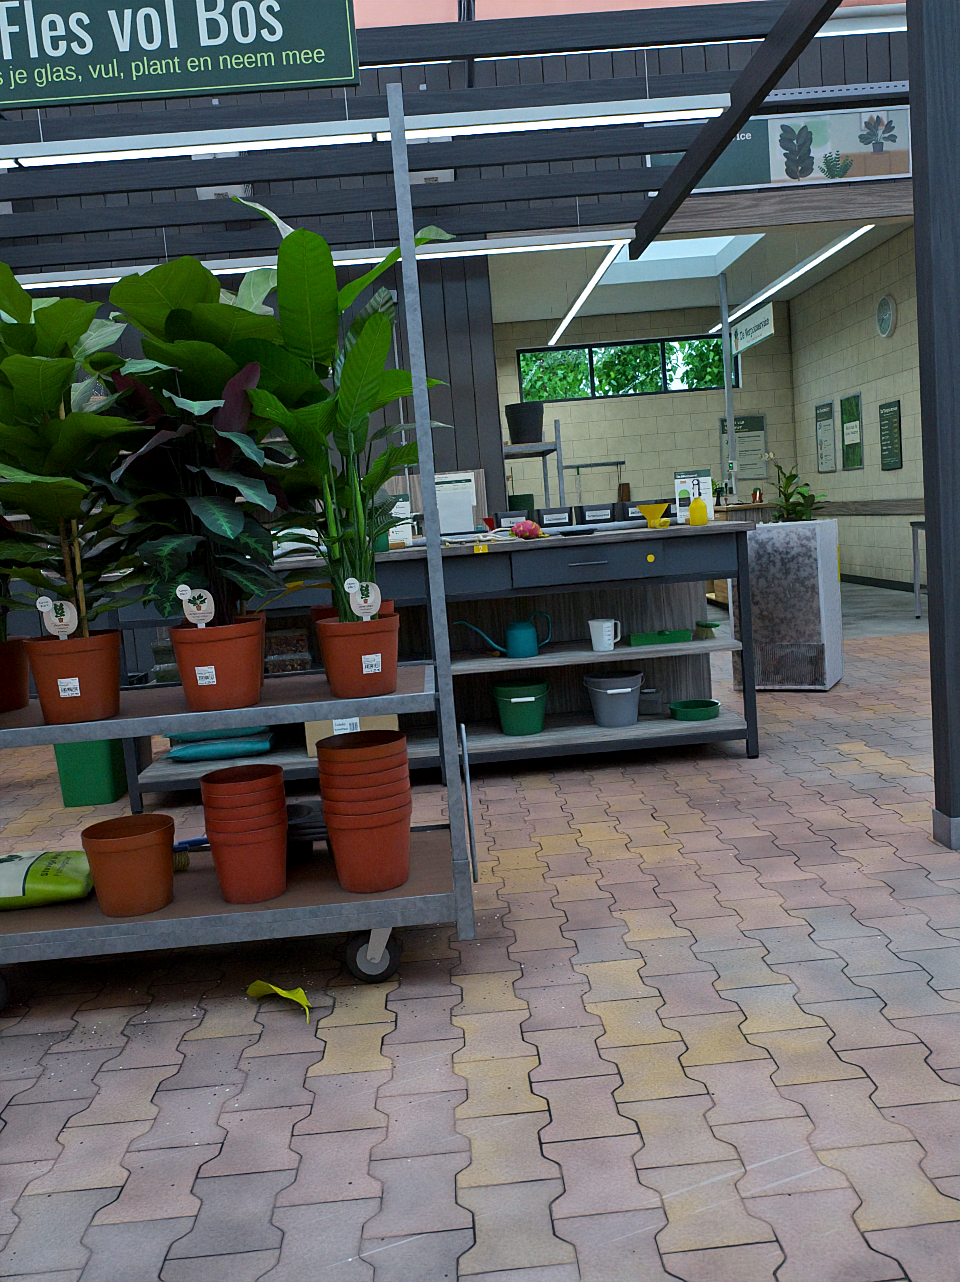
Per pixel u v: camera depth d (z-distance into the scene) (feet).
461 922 7.955
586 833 11.506
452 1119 6.253
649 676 15.733
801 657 18.390
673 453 42.379
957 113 9.370
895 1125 5.839
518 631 14.200
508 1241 5.166
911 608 29.164
